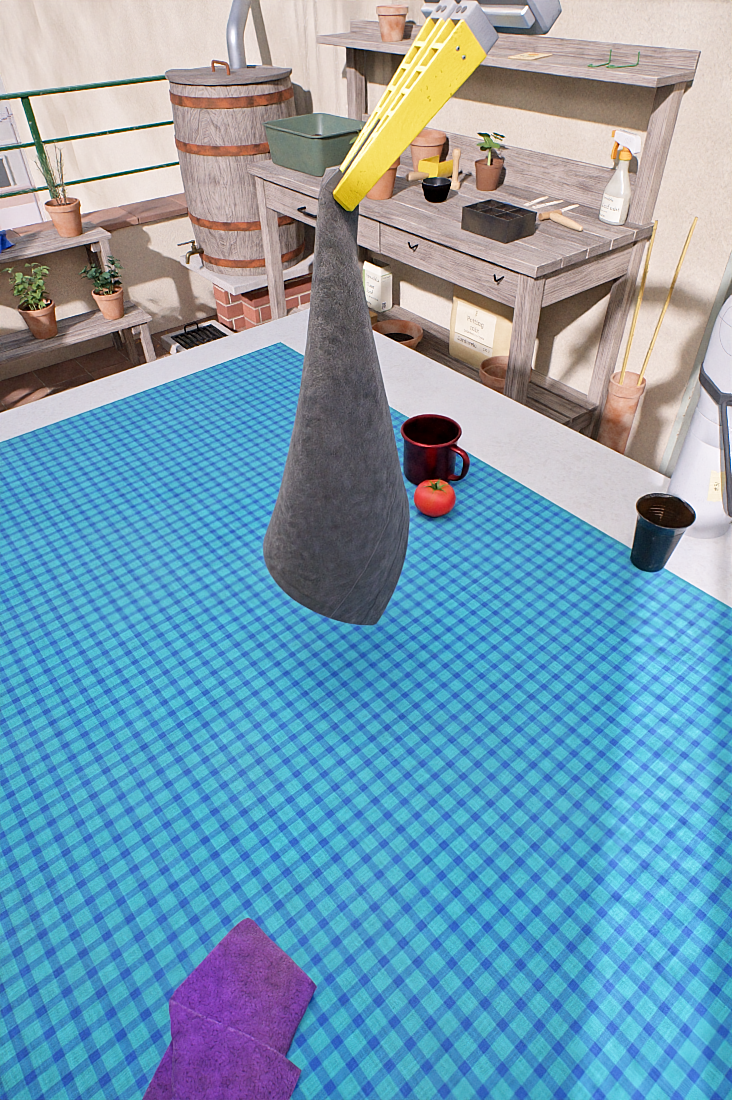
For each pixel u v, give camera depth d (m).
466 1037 0.507
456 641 0.791
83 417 1.182
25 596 0.859
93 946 0.557
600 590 0.848
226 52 3.232
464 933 0.559
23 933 0.566
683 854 0.604
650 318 2.102
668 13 1.706
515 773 0.665
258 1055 0.487
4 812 0.645
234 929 0.557
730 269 1.854
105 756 0.688
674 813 0.632
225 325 3.457
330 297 0.476
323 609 0.616
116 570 0.892
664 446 2.262
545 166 2.114
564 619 0.813
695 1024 0.510
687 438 0.872
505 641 0.790
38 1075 0.494
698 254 1.904
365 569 0.608
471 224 1.883
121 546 0.927
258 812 0.640
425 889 0.586
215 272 3.073
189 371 1.304
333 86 2.761
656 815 0.631
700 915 0.566
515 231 1.819
